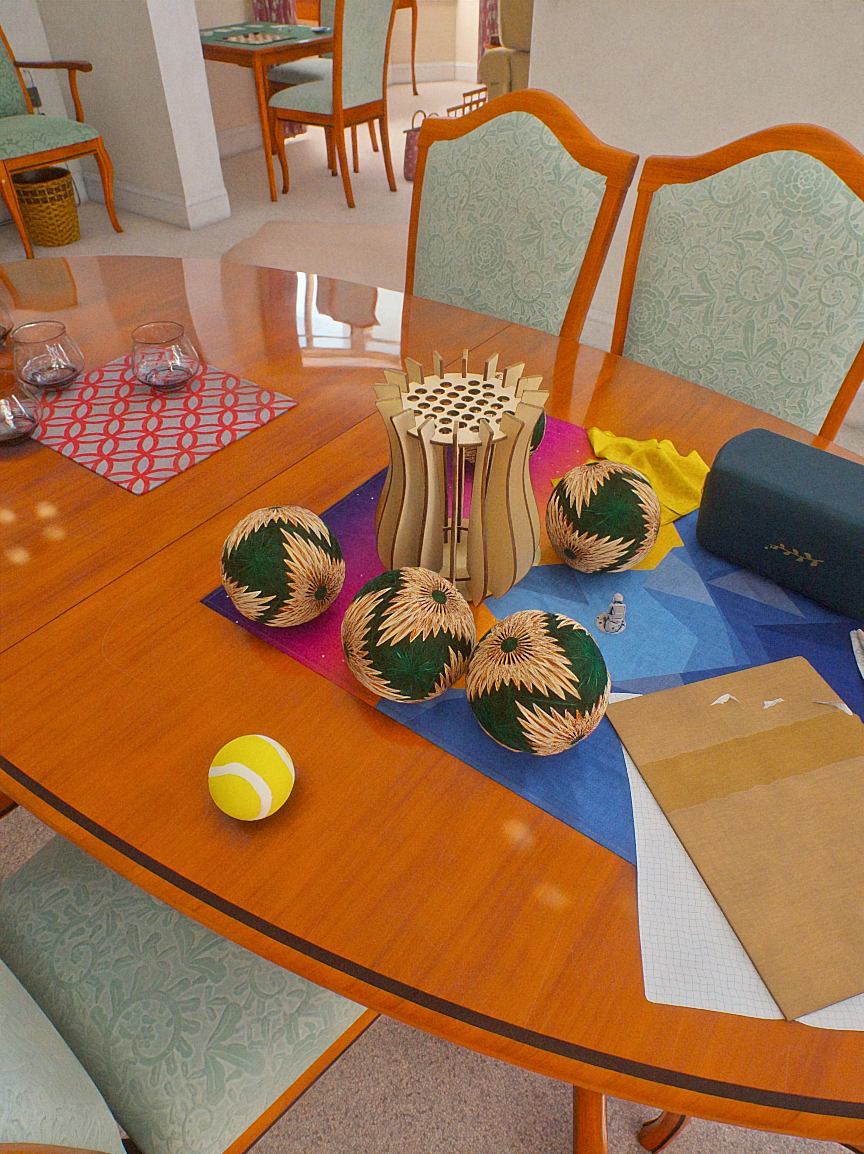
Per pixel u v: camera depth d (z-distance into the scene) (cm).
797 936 56.8
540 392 72.7
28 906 85.1
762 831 63.1
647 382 120.1
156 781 67.3
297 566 73.3
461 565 87.5
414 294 158.2
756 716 71.6
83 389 118.3
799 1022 53.0
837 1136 49.1
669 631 80.4
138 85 365.1
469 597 83.6
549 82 253.8
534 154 134.2
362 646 67.3
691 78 229.2
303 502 97.2
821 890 59.4
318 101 398.6
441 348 128.9
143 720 72.2
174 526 93.7
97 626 81.2
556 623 64.8
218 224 402.6
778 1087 50.2
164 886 60.8
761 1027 52.8
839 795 65.5
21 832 146.5
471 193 142.8
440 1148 109.9
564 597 84.2
